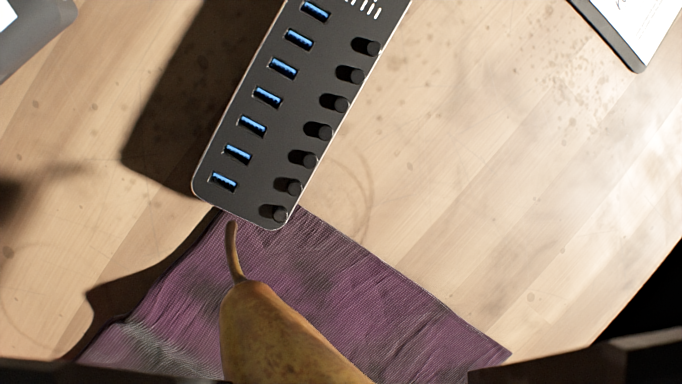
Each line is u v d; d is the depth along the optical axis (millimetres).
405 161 248
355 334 277
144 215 234
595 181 273
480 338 294
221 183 215
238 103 199
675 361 62
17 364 67
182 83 216
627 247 296
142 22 203
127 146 221
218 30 211
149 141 222
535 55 240
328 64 201
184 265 243
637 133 267
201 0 204
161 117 219
